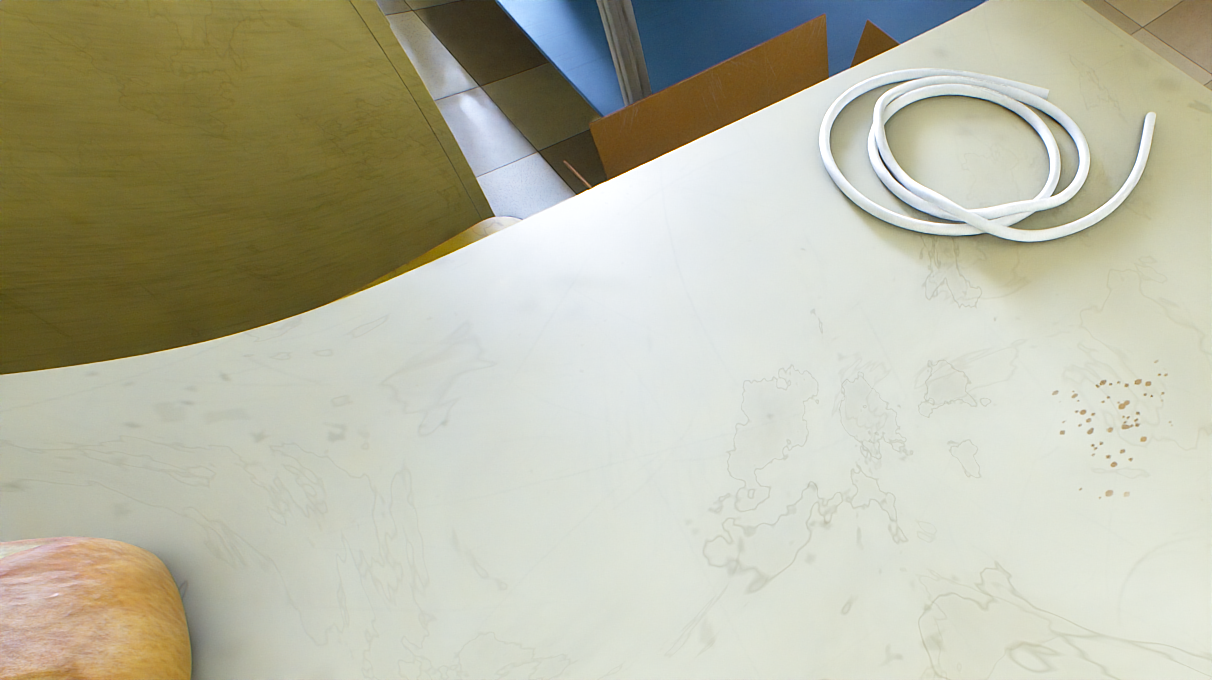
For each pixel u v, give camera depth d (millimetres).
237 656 363
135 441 410
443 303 464
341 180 964
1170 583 405
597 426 430
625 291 476
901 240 509
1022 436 443
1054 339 477
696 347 459
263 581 379
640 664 370
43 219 894
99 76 842
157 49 842
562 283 476
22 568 340
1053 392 458
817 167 536
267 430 417
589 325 462
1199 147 568
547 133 1623
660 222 504
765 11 1477
